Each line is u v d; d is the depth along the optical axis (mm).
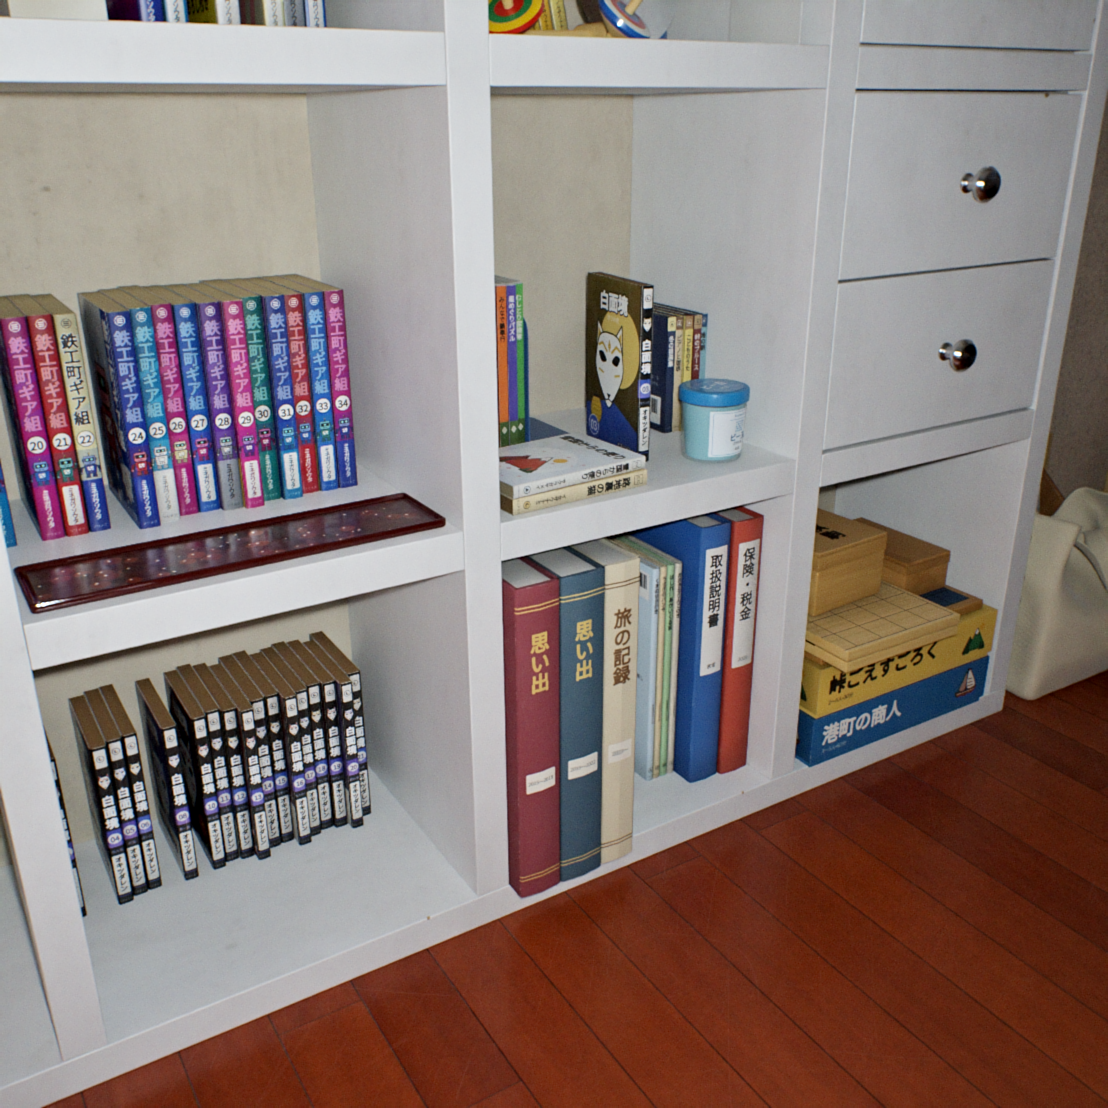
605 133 1197
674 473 1056
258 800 1084
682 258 1183
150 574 820
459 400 871
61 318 852
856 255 1051
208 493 957
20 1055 880
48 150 924
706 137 1113
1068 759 1335
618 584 991
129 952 987
